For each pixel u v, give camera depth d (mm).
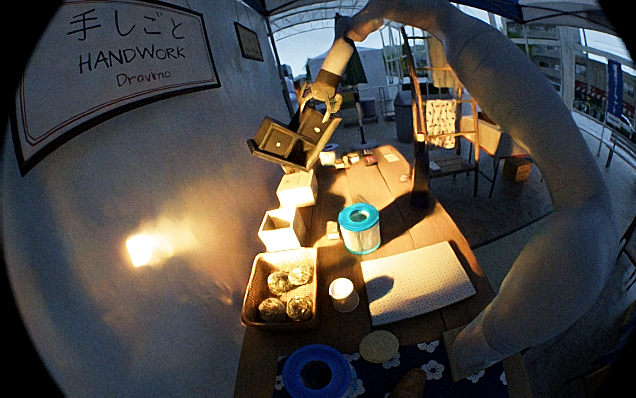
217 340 392
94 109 115
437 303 325
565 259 55
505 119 126
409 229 535
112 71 129
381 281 410
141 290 238
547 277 70
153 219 308
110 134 195
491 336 133
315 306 333
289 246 534
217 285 464
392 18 218
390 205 644
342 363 215
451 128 1392
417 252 448
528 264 97
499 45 92
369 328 333
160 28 207
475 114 1271
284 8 1104
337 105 574
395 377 234
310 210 722
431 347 261
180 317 311
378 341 298
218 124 599
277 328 333
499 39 91
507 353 109
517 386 106
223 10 550
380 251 497
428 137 1395
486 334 143
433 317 312
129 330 163
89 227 148
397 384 202
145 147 292
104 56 97
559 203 98
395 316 331
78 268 99
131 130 249
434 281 369
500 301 133
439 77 1250
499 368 161
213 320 407
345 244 541
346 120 4535
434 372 217
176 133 397
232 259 572
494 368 167
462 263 391
